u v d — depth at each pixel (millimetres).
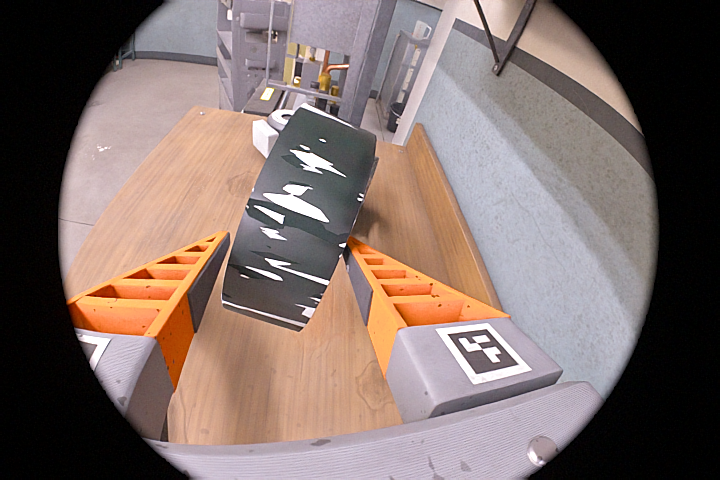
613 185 226
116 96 2080
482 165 444
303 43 772
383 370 76
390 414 301
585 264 248
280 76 1600
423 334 67
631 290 196
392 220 537
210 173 493
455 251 456
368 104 3222
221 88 1901
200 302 82
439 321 89
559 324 266
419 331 68
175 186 448
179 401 251
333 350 337
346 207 113
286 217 108
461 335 68
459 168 514
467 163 489
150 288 72
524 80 359
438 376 55
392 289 93
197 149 530
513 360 60
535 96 337
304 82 939
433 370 56
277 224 107
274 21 1296
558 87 298
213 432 242
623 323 197
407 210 572
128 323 62
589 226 249
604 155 237
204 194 454
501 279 367
